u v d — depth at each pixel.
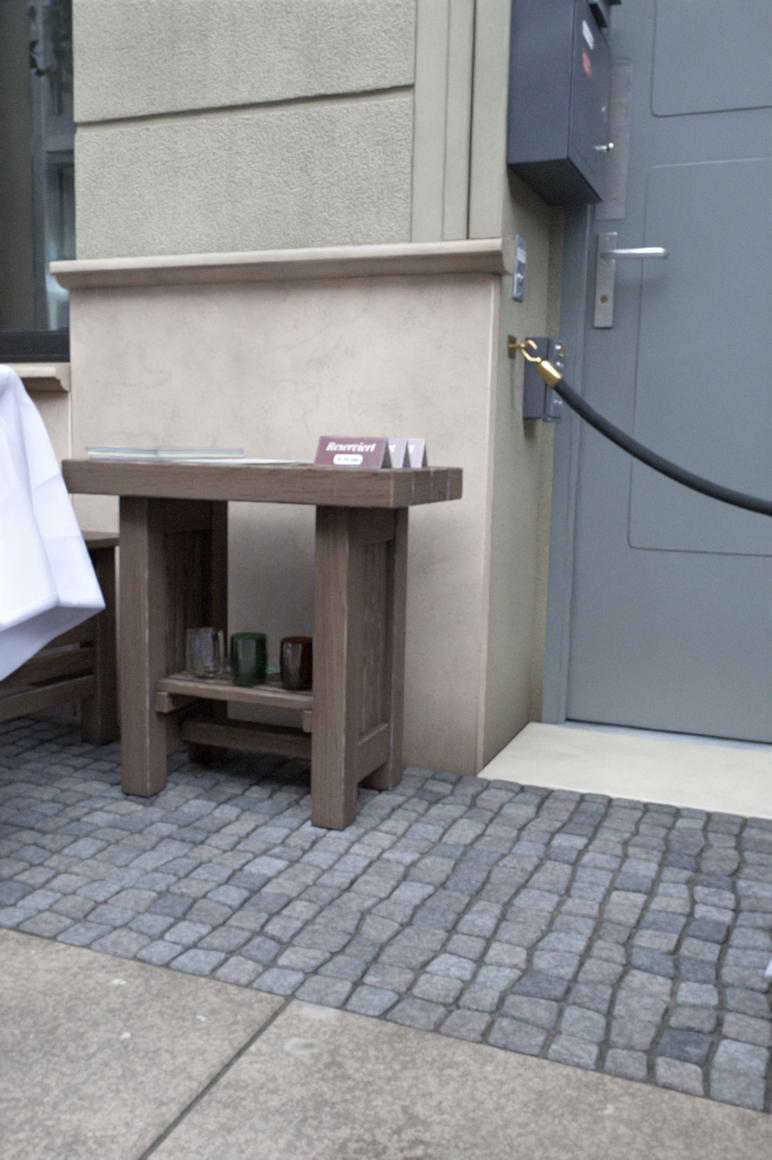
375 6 1.950
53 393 2.290
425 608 2.019
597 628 2.354
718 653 2.261
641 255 2.166
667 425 2.246
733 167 2.140
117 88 2.175
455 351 1.939
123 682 1.834
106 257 2.231
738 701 2.257
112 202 2.210
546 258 2.261
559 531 2.336
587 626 2.362
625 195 2.226
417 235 1.978
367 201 1.998
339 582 1.655
